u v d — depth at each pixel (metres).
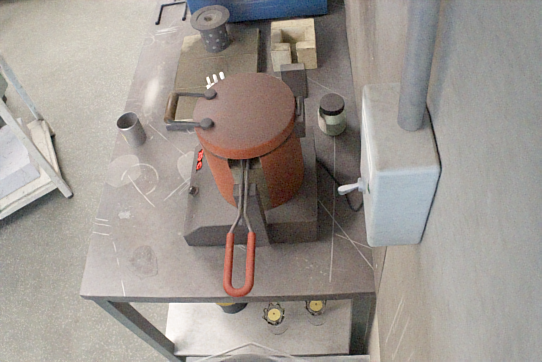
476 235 0.251
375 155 0.338
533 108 0.166
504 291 0.205
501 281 0.210
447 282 0.321
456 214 0.293
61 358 1.657
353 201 1.031
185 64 1.319
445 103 0.305
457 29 0.258
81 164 2.198
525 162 0.178
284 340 1.409
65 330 1.723
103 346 1.670
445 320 0.327
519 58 0.174
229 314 1.480
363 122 0.392
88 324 1.728
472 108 0.246
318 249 0.978
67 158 2.235
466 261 0.272
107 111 2.380
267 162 0.815
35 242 1.978
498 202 0.213
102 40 2.753
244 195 0.783
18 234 2.016
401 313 0.554
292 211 0.923
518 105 0.181
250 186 0.796
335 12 1.416
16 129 1.685
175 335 1.461
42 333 1.724
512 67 0.183
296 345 1.395
